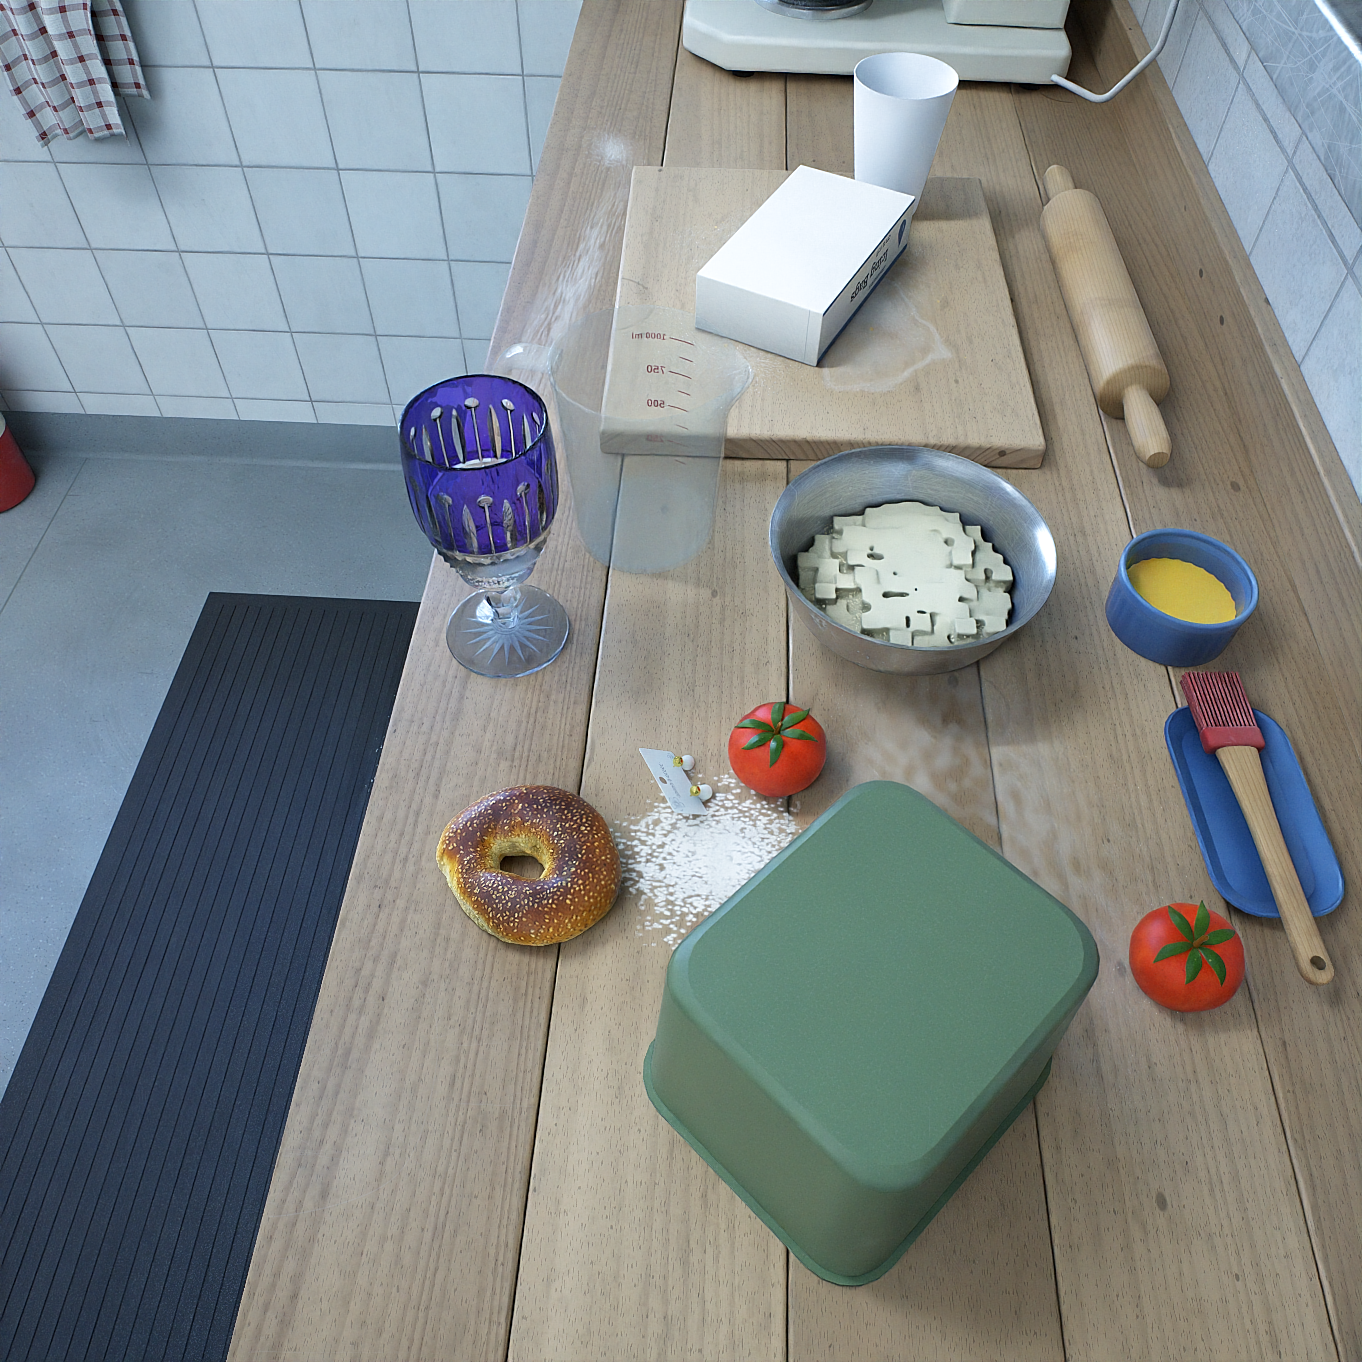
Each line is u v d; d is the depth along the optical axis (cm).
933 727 72.1
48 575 201.1
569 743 71.1
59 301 193.5
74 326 197.5
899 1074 45.5
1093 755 70.9
